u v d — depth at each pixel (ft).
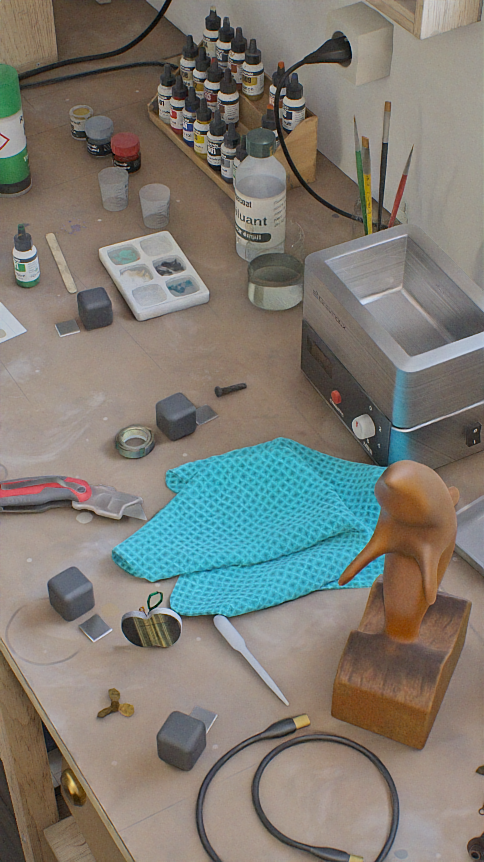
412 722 3.639
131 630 3.897
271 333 4.911
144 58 6.239
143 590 4.099
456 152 4.892
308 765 3.682
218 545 4.167
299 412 4.629
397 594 3.517
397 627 3.608
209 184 5.550
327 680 3.873
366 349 4.202
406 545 3.331
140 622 3.873
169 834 3.541
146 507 4.330
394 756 3.701
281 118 5.446
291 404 4.656
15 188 5.468
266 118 5.320
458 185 4.957
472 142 4.787
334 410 4.577
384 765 3.665
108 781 3.649
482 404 4.303
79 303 4.885
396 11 4.458
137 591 4.096
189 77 5.743
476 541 4.222
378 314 4.553
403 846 3.516
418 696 3.595
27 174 5.478
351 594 4.087
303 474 4.246
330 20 4.998
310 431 4.565
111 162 5.660
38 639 3.974
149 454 4.492
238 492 4.278
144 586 4.109
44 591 4.096
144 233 5.323
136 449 4.450
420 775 3.660
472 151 4.807
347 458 4.478
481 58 4.570
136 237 5.305
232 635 3.983
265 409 4.639
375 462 4.417
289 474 4.254
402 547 3.348
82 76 6.095
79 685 3.862
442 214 5.115
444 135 4.916
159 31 6.409
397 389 4.107
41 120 5.881
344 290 4.301
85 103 5.975
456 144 4.874
